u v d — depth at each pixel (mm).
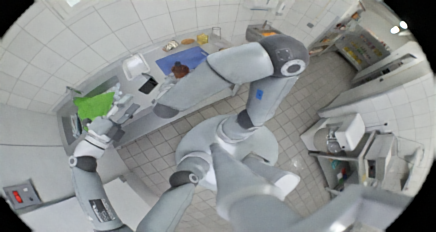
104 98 790
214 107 1632
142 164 1444
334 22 418
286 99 1673
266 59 137
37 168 262
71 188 446
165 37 753
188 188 330
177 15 554
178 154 590
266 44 128
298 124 1584
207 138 605
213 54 162
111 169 1111
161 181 1392
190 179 373
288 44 112
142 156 1471
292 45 112
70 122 706
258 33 921
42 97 446
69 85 610
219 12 634
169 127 1567
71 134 724
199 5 504
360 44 1162
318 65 1891
